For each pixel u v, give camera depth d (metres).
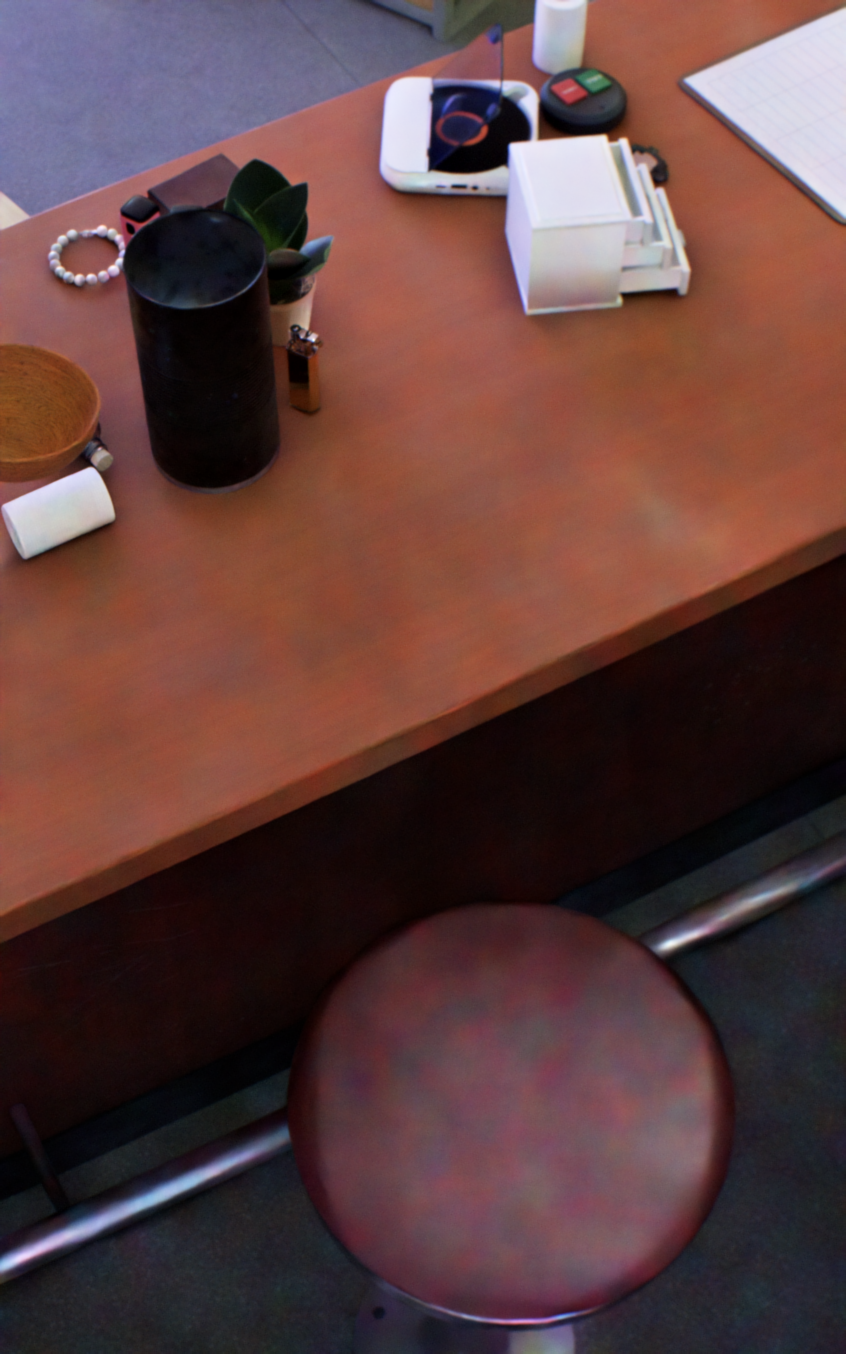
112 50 2.902
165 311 1.321
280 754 1.343
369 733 1.340
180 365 1.362
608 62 1.675
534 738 1.934
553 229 1.446
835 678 2.124
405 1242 1.434
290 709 1.361
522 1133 1.461
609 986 1.515
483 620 1.375
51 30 2.952
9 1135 2.171
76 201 1.677
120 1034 2.079
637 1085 1.466
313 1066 1.524
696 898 2.356
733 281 1.511
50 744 1.378
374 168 1.643
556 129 1.635
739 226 1.543
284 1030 2.239
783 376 1.451
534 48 1.677
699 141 1.604
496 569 1.397
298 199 1.453
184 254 1.398
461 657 1.361
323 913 2.048
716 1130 1.440
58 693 1.400
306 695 1.365
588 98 1.621
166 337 1.344
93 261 1.633
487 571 1.397
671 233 1.505
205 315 1.316
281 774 1.334
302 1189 2.244
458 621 1.378
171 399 1.400
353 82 2.778
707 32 1.679
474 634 1.370
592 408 1.463
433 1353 2.074
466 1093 1.486
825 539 1.370
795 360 1.458
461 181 1.590
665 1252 1.406
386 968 1.558
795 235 1.529
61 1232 1.996
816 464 1.402
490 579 1.393
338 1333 2.145
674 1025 1.489
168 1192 2.005
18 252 1.654
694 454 1.424
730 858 2.377
